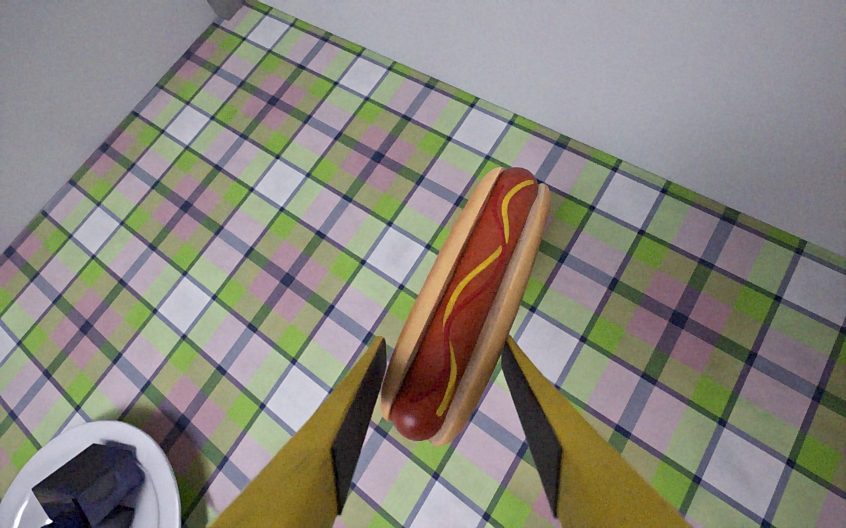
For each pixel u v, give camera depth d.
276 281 0.380
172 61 0.494
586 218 0.352
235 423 0.342
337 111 0.434
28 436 0.368
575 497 0.067
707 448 0.284
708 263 0.324
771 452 0.277
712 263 0.323
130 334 0.386
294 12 0.481
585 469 0.067
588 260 0.340
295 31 0.484
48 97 0.404
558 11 0.263
